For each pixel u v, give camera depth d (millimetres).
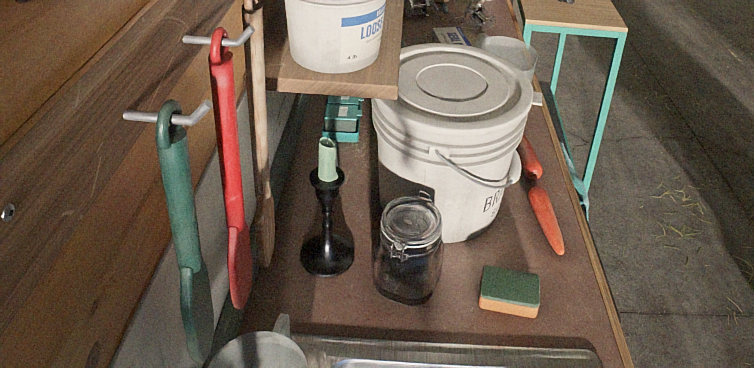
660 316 1920
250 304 890
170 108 438
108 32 451
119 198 482
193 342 516
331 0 822
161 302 574
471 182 973
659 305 1961
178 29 548
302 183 1157
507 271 944
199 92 677
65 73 393
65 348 402
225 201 634
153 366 557
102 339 457
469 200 993
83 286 426
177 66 551
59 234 357
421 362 817
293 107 1270
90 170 395
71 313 409
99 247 450
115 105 428
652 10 4409
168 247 589
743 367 1748
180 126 460
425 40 1765
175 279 611
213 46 547
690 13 4401
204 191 700
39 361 370
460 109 959
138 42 464
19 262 317
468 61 1109
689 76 3490
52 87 378
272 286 925
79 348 421
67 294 403
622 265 2124
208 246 724
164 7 523
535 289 912
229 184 621
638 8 4428
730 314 1933
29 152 330
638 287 2031
